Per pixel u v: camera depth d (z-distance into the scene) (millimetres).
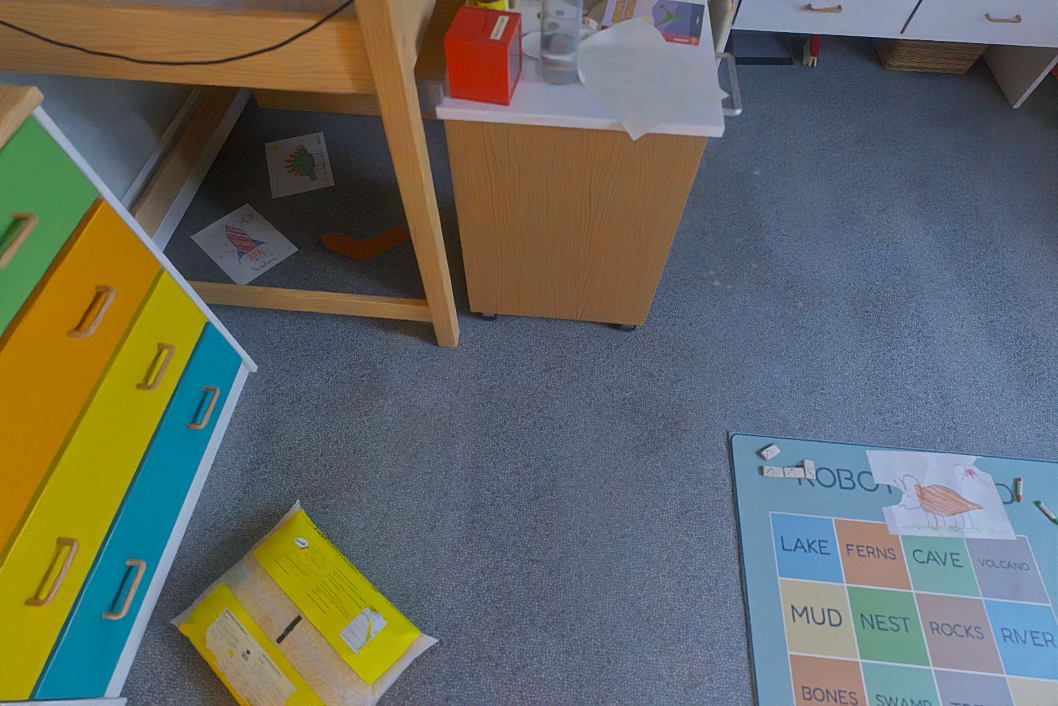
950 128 2096
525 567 1279
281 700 1071
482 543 1306
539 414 1478
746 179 1947
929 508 1350
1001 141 2059
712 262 1752
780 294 1688
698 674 1171
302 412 1477
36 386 880
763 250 1779
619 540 1312
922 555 1294
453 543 1306
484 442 1437
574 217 1220
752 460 1411
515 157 1095
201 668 1172
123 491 1083
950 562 1286
